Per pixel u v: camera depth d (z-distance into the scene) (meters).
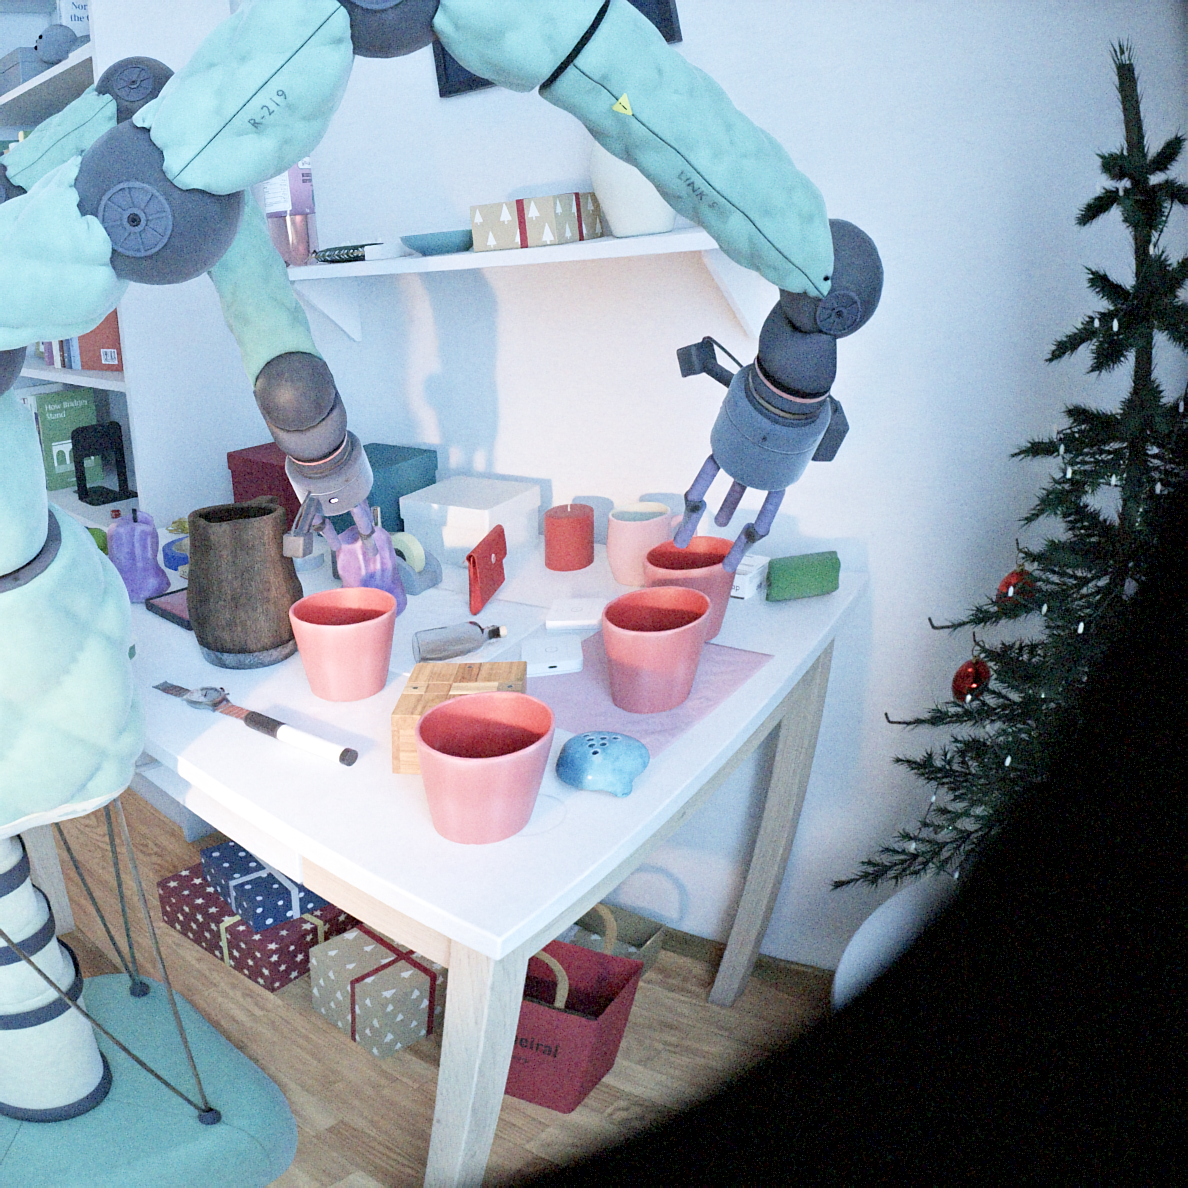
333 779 0.688
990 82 0.693
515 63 0.482
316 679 0.848
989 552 0.676
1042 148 0.642
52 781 0.642
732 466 0.547
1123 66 0.391
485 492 1.225
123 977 0.978
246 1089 0.717
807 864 0.798
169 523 1.656
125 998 0.927
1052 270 0.635
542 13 0.469
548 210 1.085
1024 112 0.659
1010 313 0.682
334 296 1.572
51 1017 0.689
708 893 0.927
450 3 0.478
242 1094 0.708
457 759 0.543
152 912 1.351
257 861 1.278
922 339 0.782
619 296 1.156
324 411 0.883
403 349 1.515
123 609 0.720
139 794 1.811
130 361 1.649
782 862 0.774
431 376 1.463
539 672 0.811
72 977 0.746
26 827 0.649
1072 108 0.604
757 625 0.781
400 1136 0.694
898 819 0.696
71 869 1.511
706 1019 0.749
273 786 0.690
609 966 0.775
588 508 1.107
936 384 0.763
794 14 0.906
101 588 0.705
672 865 0.995
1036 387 0.647
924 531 0.759
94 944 1.253
